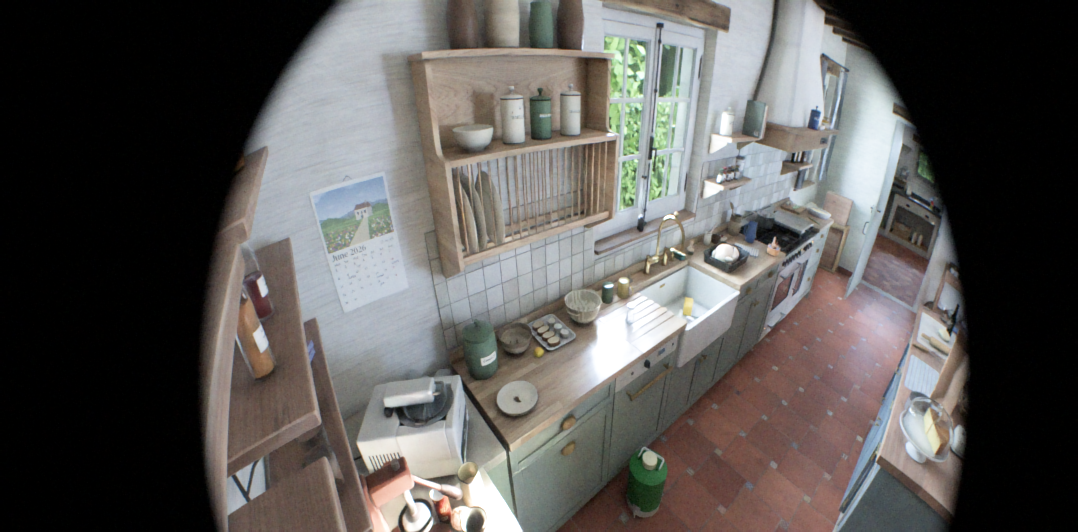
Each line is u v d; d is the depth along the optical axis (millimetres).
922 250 6268
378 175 1286
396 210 1392
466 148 1310
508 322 2039
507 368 1822
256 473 715
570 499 2099
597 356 1913
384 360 1609
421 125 1285
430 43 1215
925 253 6230
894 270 5535
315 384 998
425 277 1596
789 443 2773
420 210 1461
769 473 2568
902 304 4635
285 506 414
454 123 1391
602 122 1744
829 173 4886
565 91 1536
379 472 901
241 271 299
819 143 3091
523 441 1525
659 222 2707
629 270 2583
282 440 511
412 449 1251
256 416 519
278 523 397
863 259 4485
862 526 1638
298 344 660
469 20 1143
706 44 2347
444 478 1362
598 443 2066
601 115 1734
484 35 1334
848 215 4750
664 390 2400
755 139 2765
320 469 459
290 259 957
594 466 2146
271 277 877
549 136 1540
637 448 2486
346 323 1422
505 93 1482
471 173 1499
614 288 2460
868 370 3484
